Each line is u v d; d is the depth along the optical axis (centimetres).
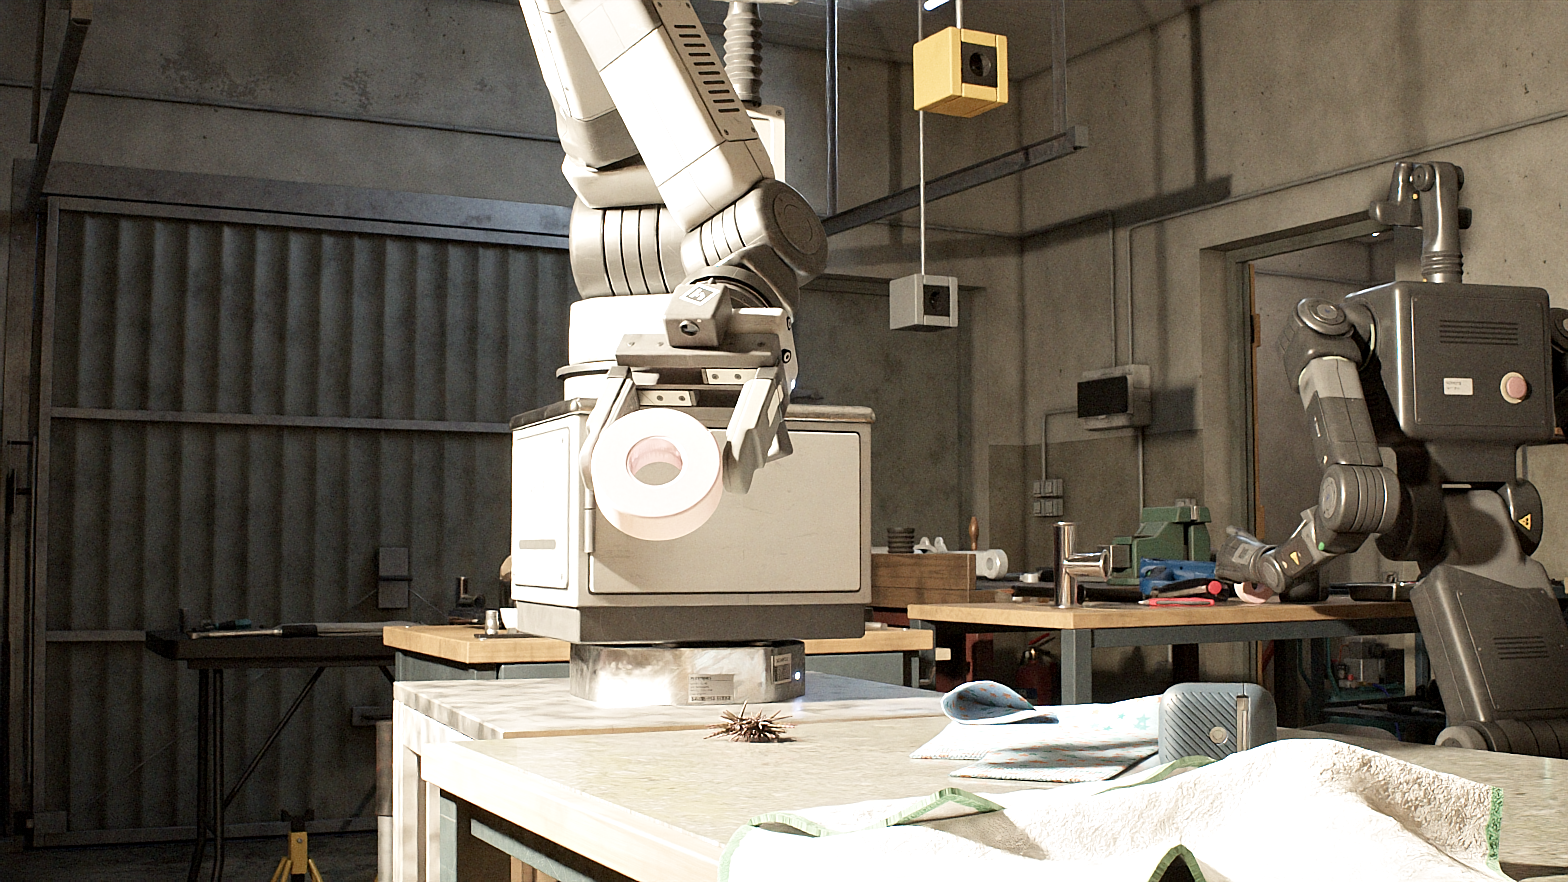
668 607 129.3
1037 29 616.7
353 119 559.8
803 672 138.2
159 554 523.5
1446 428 245.2
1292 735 100.6
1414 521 244.4
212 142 538.8
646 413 89.9
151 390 524.7
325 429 550.4
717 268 100.2
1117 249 626.1
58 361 513.3
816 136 641.9
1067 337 652.4
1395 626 285.2
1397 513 227.4
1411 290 245.8
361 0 564.5
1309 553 244.3
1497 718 228.5
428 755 97.9
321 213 553.5
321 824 536.8
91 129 521.5
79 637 507.0
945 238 665.5
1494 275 468.9
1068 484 648.9
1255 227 559.4
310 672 542.0
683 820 70.5
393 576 547.5
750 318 97.1
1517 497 248.7
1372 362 251.3
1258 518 587.3
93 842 504.3
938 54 259.8
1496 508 248.0
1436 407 245.0
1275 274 743.3
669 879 65.9
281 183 548.0
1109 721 102.9
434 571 563.9
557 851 83.1
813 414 134.2
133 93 526.4
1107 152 633.1
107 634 510.9
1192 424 585.2
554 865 83.4
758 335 95.7
